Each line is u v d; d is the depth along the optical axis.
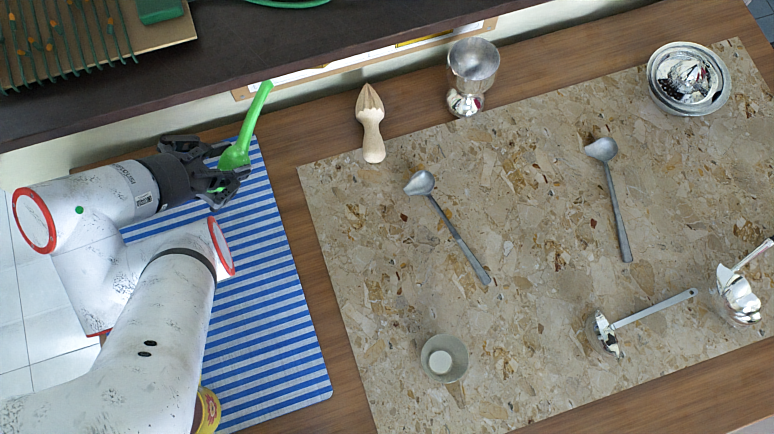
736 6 1.136
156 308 0.472
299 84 1.015
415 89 1.068
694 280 0.964
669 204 1.005
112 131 0.983
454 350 0.894
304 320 0.933
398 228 0.984
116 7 0.561
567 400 0.903
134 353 0.396
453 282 0.957
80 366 1.633
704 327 0.941
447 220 0.981
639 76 1.082
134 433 0.335
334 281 0.954
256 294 0.945
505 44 1.138
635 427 0.894
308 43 0.571
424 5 0.587
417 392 0.903
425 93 1.066
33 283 1.703
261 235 0.975
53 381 1.620
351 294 0.948
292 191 1.003
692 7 1.134
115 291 0.672
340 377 0.910
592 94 1.068
